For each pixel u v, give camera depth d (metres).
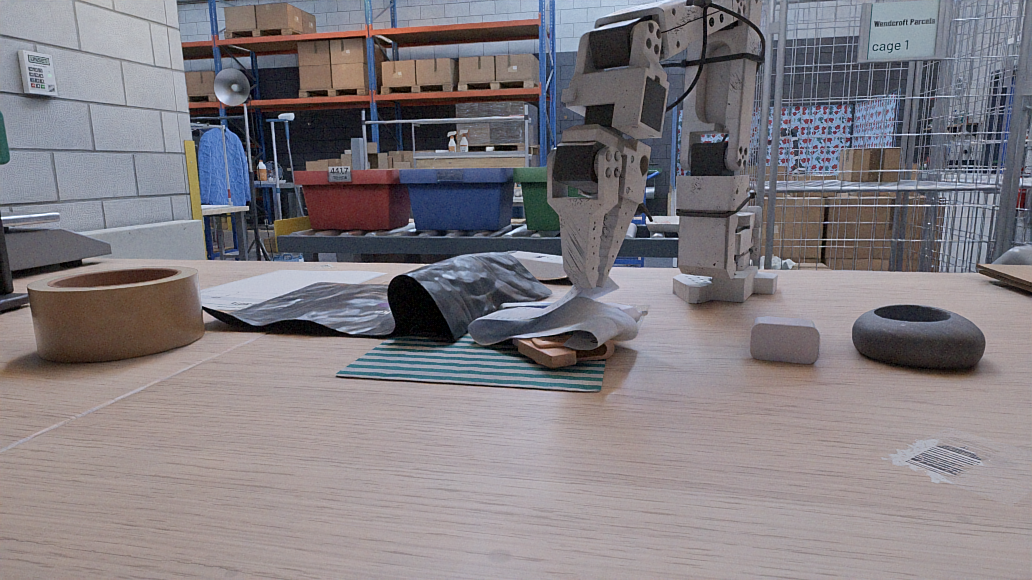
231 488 0.245
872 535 0.207
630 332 0.412
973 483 0.239
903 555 0.196
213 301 0.594
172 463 0.266
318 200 2.351
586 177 0.383
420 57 11.155
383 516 0.223
